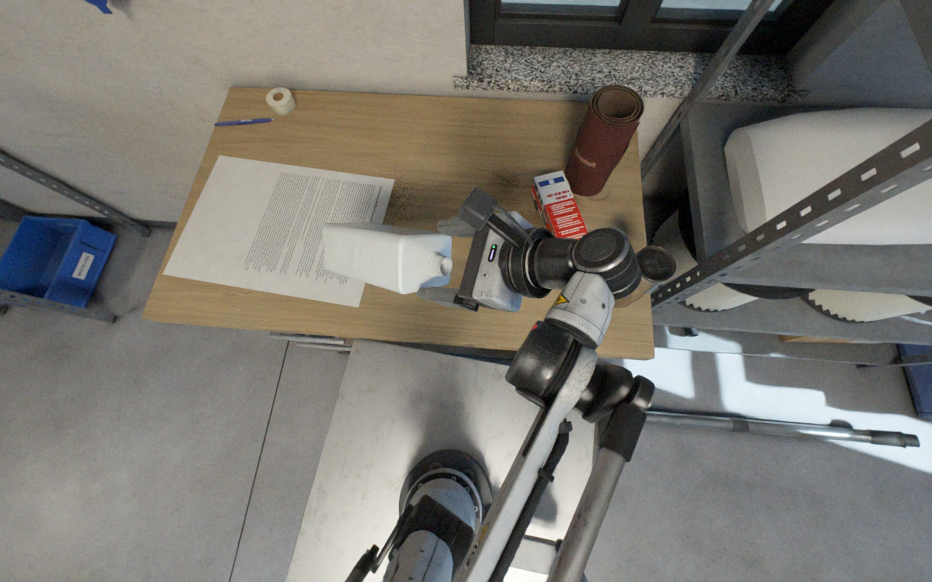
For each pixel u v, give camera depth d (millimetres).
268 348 1572
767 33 751
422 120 826
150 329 1613
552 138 801
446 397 677
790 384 1470
